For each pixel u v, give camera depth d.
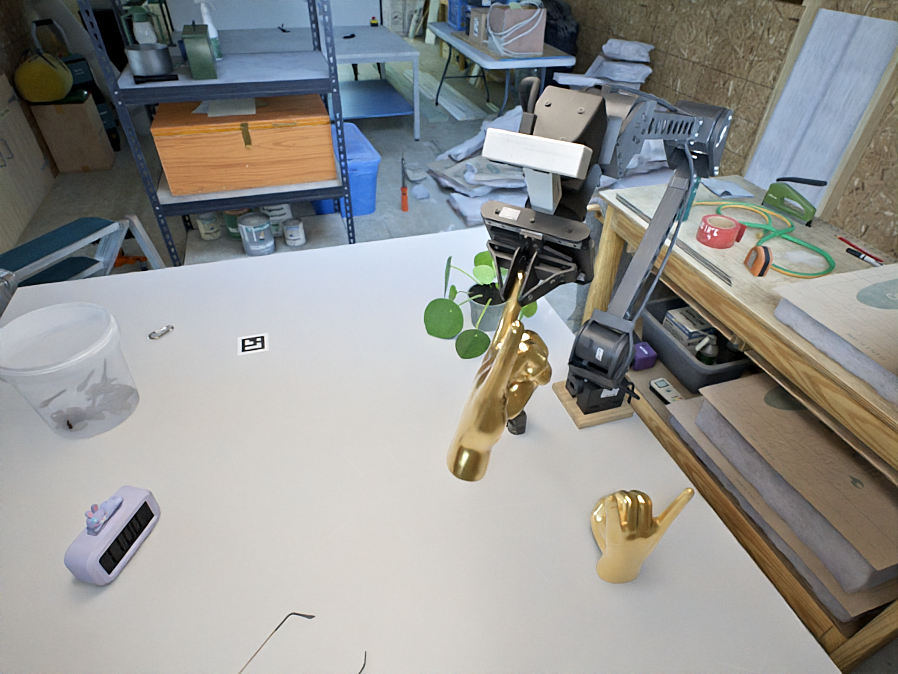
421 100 5.534
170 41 4.150
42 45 4.099
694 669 0.704
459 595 0.774
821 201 2.921
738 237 1.634
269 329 1.251
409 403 1.073
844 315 1.187
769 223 1.714
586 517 0.879
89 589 0.769
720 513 1.642
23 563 0.797
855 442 1.242
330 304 1.335
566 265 0.511
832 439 1.445
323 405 1.064
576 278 0.527
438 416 1.047
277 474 0.932
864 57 2.605
